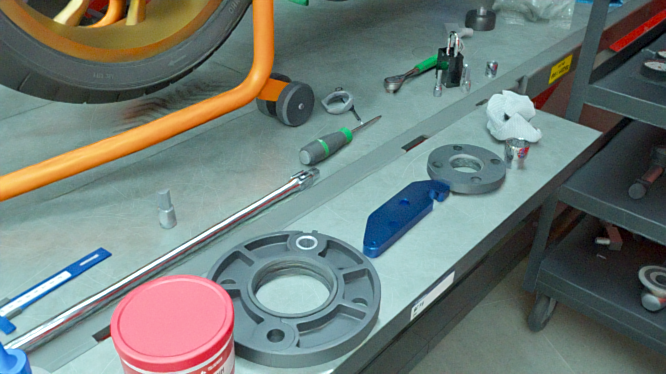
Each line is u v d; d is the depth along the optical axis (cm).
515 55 133.0
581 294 151.2
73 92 90.3
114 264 75.4
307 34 141.7
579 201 141.2
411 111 110.4
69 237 79.6
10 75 83.7
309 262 73.2
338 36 140.9
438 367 160.2
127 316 57.0
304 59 129.5
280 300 70.9
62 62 87.3
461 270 79.9
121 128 103.8
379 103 112.9
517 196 89.2
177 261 76.1
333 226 82.4
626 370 160.3
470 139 102.5
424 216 84.4
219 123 105.8
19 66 82.6
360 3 161.0
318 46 135.7
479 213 85.6
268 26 93.8
